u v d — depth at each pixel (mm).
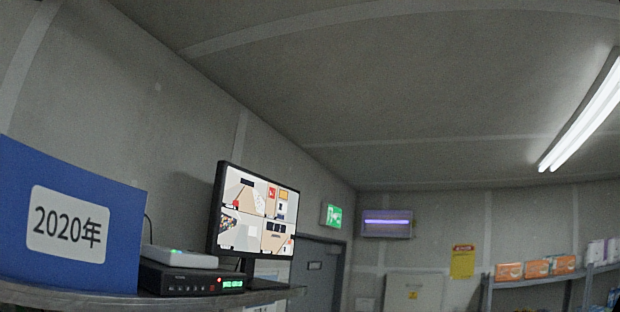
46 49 508
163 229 872
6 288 217
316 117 1341
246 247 923
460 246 2241
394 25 731
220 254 828
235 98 1236
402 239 2472
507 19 604
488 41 704
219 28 809
